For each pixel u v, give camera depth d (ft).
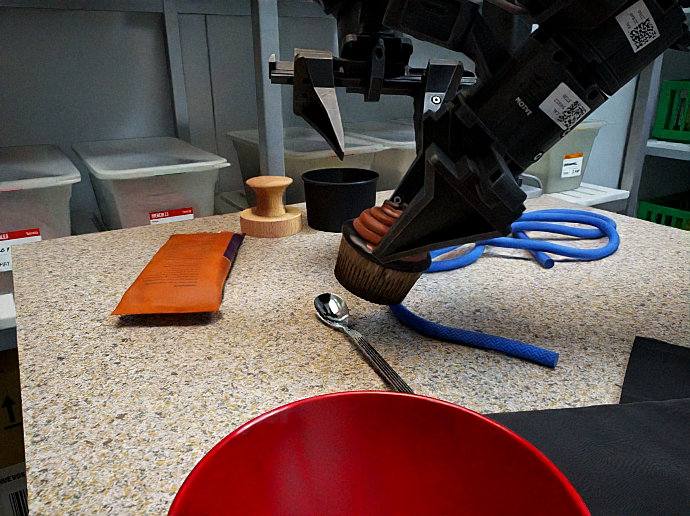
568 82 0.974
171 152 2.937
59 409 1.038
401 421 0.738
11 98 3.435
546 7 0.958
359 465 0.735
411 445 0.732
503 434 0.669
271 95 2.521
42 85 3.496
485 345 1.222
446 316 1.389
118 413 1.024
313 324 1.352
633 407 0.918
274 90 2.521
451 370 1.152
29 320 1.387
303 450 0.720
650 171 7.143
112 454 0.919
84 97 3.631
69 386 1.109
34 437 0.963
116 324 1.362
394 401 0.740
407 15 0.980
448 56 5.011
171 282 1.412
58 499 0.829
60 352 1.236
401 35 1.543
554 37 0.981
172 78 3.744
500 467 0.666
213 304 1.366
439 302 1.467
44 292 1.550
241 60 4.076
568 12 0.942
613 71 0.966
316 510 0.706
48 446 0.940
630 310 1.415
